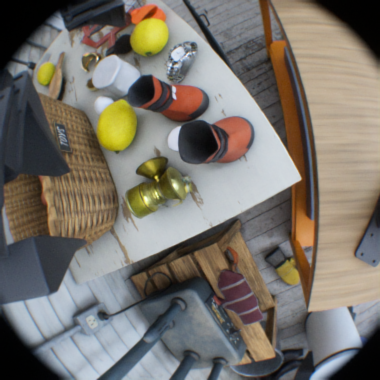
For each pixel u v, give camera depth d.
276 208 0.877
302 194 0.700
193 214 0.329
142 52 0.308
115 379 0.256
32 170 0.105
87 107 0.414
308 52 0.283
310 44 0.278
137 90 0.265
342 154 0.282
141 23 0.273
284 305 0.867
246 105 0.290
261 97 0.869
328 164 0.293
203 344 0.478
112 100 0.362
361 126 0.261
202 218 0.324
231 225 0.813
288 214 0.858
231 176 0.305
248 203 0.298
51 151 0.102
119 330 0.502
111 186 0.369
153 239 0.359
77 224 0.272
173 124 0.335
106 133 0.304
